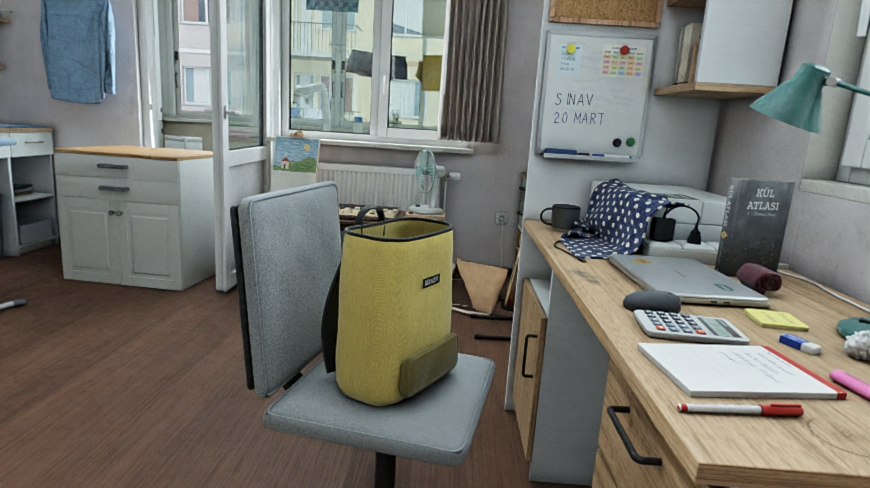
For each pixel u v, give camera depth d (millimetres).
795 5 1485
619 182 1707
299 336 1264
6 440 1730
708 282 1146
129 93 3875
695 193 1665
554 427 1651
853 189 1224
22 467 1608
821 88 956
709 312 1018
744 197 1256
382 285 1105
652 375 735
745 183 1248
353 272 1131
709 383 701
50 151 3933
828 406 678
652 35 1800
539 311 1635
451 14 3550
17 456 1656
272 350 1157
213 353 2437
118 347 2437
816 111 955
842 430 623
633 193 1493
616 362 816
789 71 1491
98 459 1666
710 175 1906
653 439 714
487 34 3556
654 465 684
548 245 1520
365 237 1112
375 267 1104
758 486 546
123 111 3904
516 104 3784
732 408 640
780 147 1509
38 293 3048
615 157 1837
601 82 1829
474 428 1143
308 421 1118
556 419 1645
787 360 790
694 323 903
